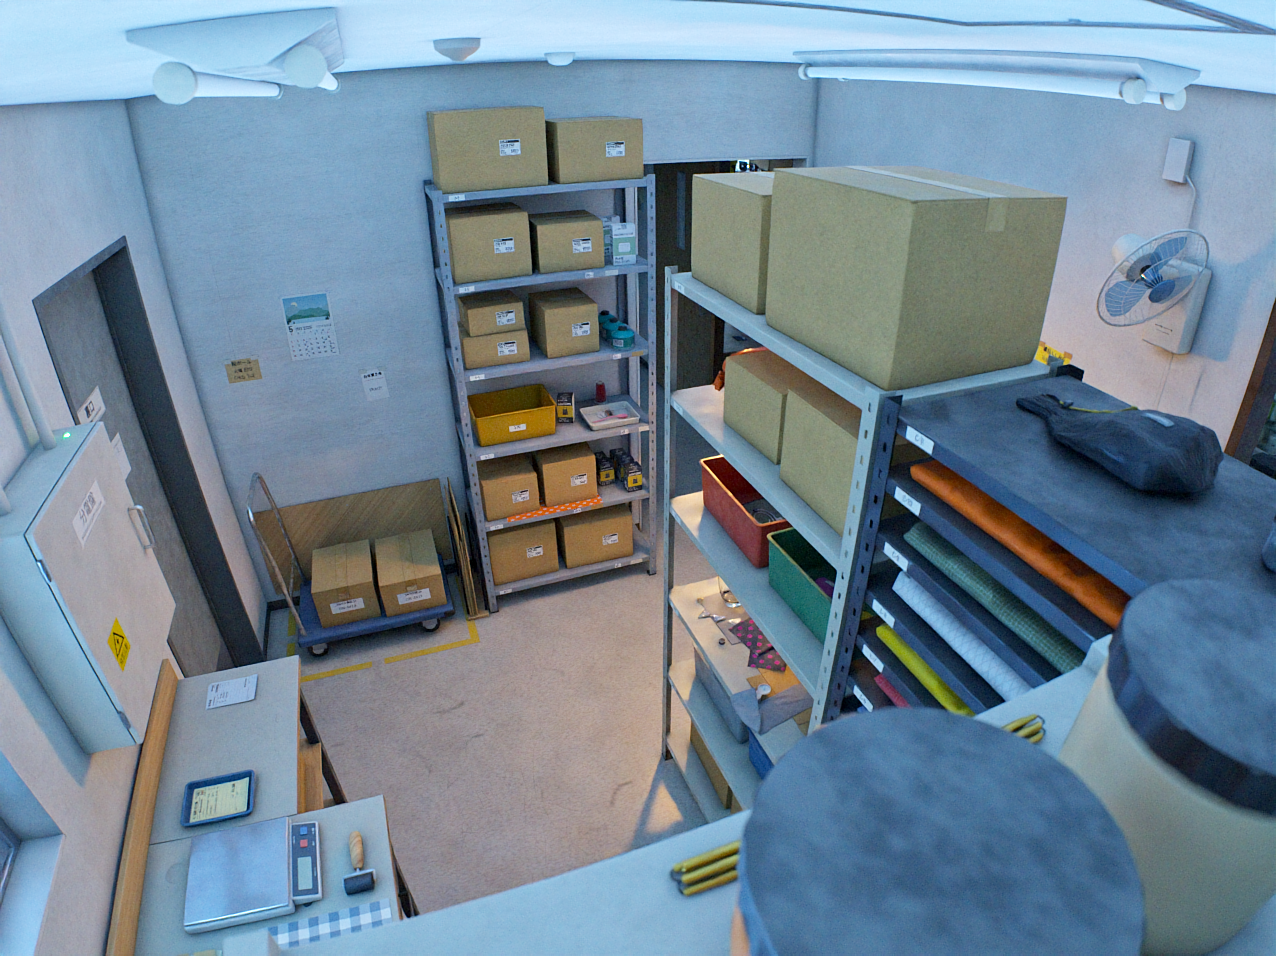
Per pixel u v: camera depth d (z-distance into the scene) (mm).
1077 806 343
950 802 354
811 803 359
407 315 3165
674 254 5288
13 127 1472
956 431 1054
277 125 2620
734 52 2306
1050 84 1352
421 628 3426
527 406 3490
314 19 714
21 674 1220
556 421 3448
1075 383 1220
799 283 1354
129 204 2342
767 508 2102
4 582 1169
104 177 2104
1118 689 442
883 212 1095
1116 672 455
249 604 3188
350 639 3405
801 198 1287
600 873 549
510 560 3532
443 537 3744
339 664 3253
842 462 1352
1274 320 1612
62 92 1397
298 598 3607
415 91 2750
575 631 3460
